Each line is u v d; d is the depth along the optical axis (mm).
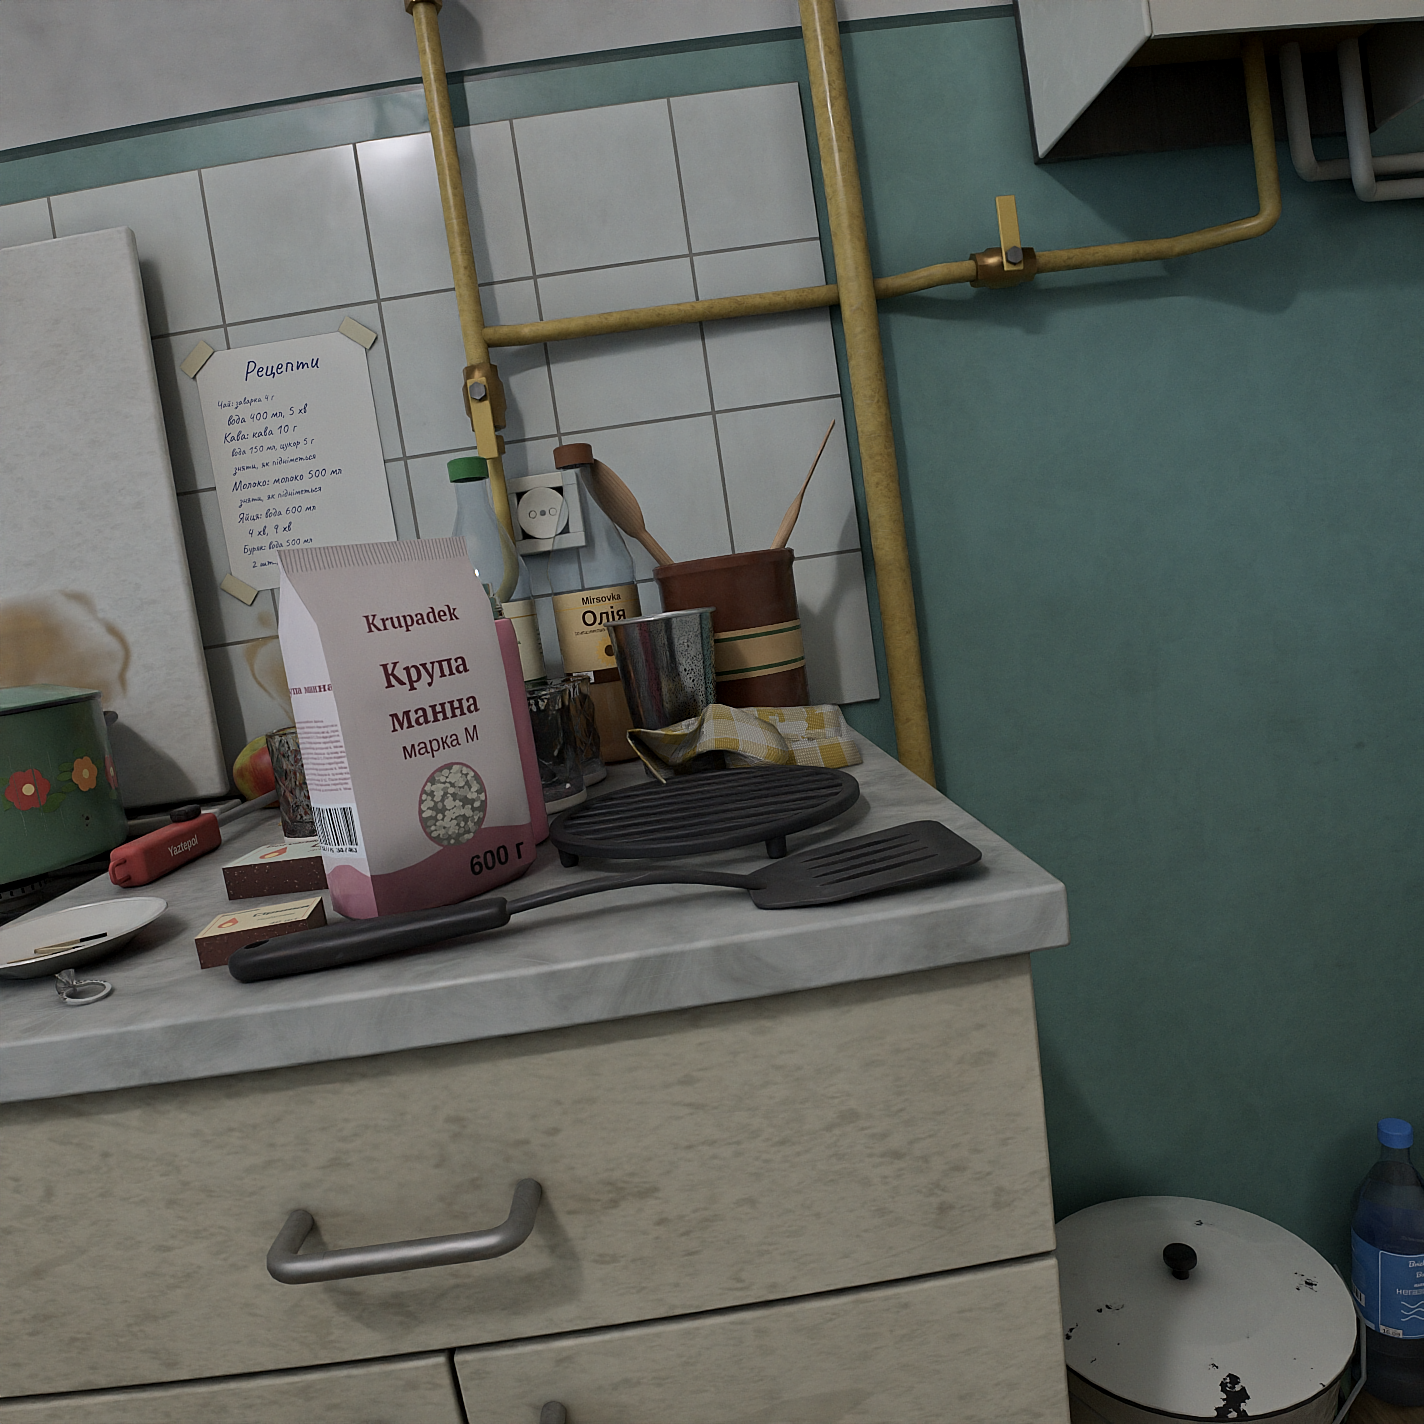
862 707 990
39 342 866
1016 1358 436
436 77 855
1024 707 997
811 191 925
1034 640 989
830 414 951
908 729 939
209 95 894
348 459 935
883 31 914
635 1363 428
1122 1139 1059
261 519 937
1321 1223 1085
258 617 949
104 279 863
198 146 899
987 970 413
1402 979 1053
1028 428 964
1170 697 1003
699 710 740
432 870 479
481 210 914
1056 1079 1047
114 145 895
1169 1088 1055
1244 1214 980
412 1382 425
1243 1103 1061
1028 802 1009
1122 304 954
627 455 947
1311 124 929
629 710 758
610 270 926
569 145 910
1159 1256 925
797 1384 433
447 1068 408
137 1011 402
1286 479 981
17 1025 403
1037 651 991
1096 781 1010
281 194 904
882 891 422
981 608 983
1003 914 398
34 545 881
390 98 902
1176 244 900
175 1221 411
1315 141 942
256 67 893
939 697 992
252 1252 414
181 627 892
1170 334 959
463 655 500
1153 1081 1053
